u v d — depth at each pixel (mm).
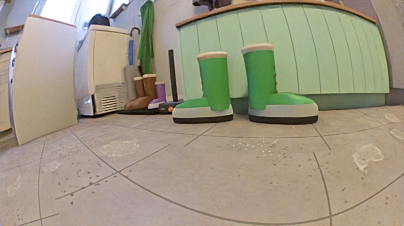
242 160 214
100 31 914
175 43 1102
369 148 80
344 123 230
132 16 1346
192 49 605
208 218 105
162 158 251
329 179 98
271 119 374
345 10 196
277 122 363
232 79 543
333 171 107
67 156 223
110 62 1063
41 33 264
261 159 204
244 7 455
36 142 257
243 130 364
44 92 415
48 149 232
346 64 288
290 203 97
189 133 396
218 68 449
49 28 332
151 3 1086
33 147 196
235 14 483
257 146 255
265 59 362
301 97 326
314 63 373
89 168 192
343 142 156
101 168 200
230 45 521
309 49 372
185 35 610
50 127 458
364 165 64
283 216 83
